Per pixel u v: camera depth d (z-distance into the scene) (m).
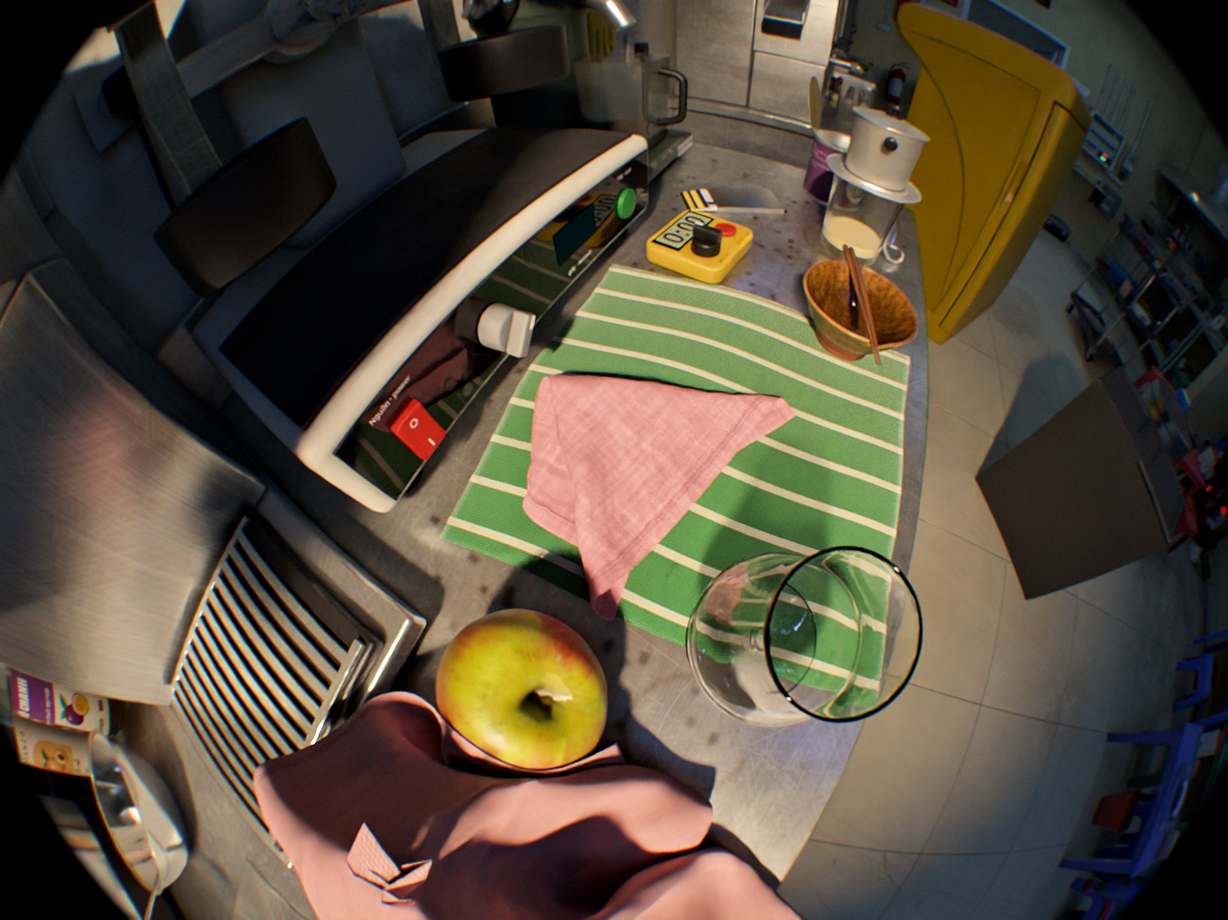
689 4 0.544
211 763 0.106
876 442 0.235
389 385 0.169
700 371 0.267
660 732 0.169
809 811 0.141
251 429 0.269
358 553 0.216
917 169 1.038
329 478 0.160
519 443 0.246
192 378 0.243
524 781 0.111
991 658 0.819
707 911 0.107
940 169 0.951
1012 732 0.682
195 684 0.129
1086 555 0.631
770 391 0.257
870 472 0.226
